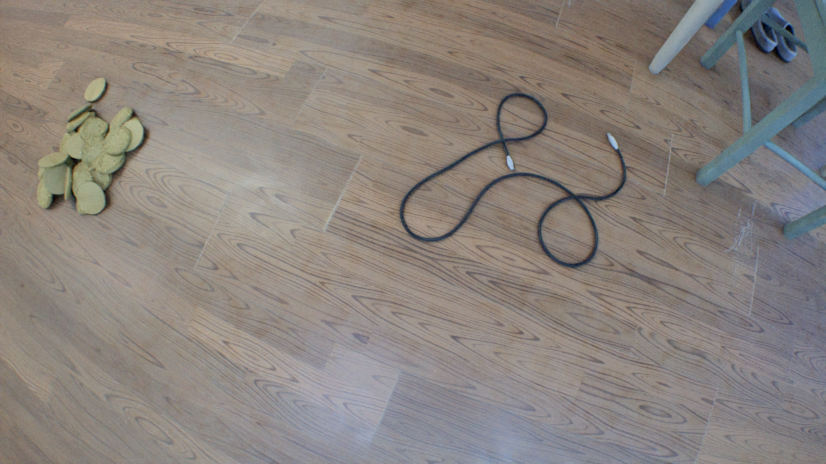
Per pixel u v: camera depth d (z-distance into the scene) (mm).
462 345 714
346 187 788
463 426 676
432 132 821
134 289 726
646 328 723
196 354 697
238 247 753
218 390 681
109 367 681
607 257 759
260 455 652
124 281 729
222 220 767
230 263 745
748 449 651
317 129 821
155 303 720
